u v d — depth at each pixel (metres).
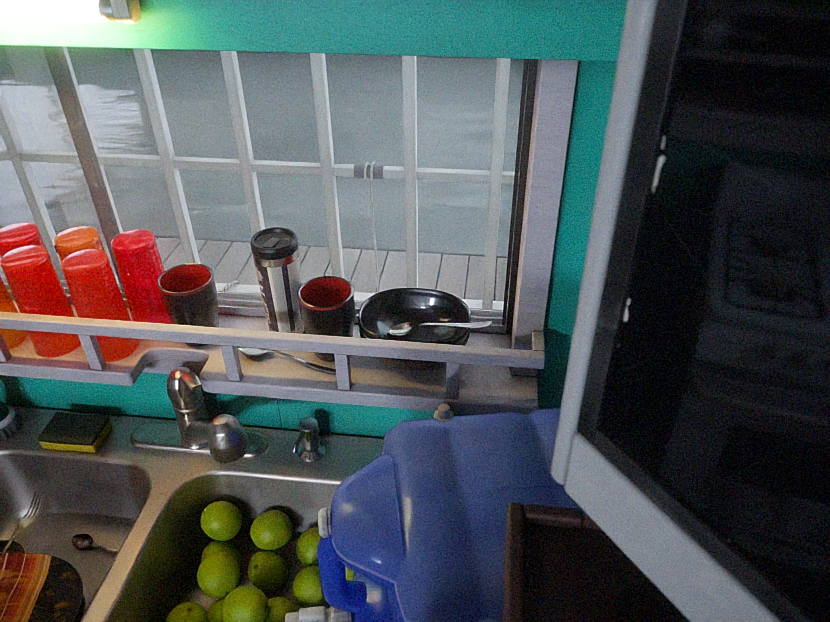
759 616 0.264
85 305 1.266
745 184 0.216
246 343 1.039
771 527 0.251
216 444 1.014
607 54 0.764
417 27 0.773
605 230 0.272
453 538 0.723
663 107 0.230
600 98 0.834
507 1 0.745
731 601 0.275
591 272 0.287
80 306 1.263
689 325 0.255
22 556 1.153
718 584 0.279
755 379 0.236
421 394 1.064
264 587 1.150
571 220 0.937
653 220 0.254
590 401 0.319
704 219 0.234
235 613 1.036
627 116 0.244
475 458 0.813
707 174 0.227
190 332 1.042
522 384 1.080
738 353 0.239
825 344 0.209
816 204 0.197
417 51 0.789
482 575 0.693
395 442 0.840
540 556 0.393
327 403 1.212
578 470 0.344
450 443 0.837
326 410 1.223
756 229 0.217
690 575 0.293
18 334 1.197
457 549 0.712
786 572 0.252
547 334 1.059
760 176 0.210
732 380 0.245
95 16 0.777
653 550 0.310
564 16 0.747
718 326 0.243
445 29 0.771
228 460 1.025
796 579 0.248
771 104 0.200
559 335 1.057
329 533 0.767
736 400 0.246
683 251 0.246
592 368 0.310
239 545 1.251
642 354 0.282
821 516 0.230
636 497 0.309
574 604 0.369
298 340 1.023
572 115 0.850
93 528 1.284
